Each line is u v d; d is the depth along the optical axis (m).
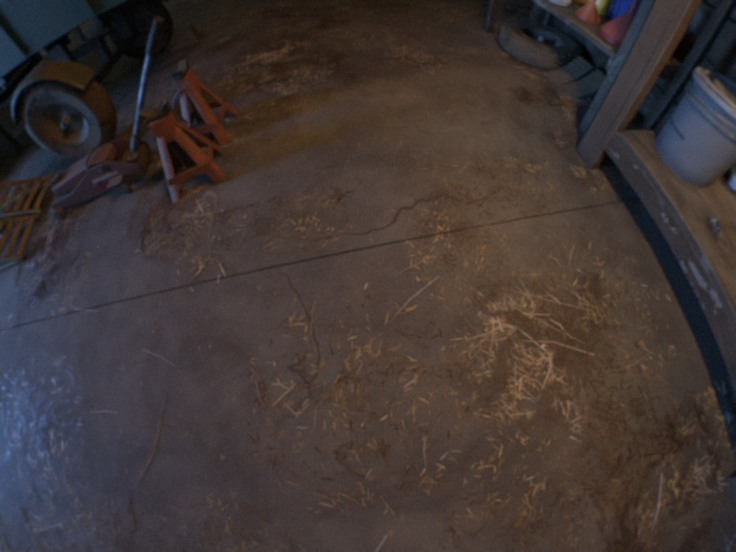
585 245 0.702
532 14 1.342
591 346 0.586
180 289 0.688
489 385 0.566
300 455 0.520
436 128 0.910
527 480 0.478
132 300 0.678
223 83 1.129
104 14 0.661
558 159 0.843
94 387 0.571
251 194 0.814
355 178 0.821
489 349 0.598
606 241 0.706
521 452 0.504
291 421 0.550
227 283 0.690
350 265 0.700
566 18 0.775
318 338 0.625
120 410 0.550
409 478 0.496
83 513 0.427
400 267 0.693
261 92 1.062
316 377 0.589
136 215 0.810
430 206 0.768
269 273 0.698
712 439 0.452
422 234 0.731
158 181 0.872
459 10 1.435
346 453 0.521
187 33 1.365
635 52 0.519
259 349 0.617
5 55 0.539
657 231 0.716
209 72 1.204
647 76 0.514
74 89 0.708
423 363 0.595
